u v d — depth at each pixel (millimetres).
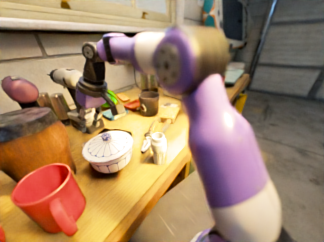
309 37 2649
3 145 236
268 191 128
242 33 2355
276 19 2795
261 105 2796
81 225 263
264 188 126
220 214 138
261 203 123
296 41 2769
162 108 703
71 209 251
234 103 1473
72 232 219
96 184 337
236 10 1918
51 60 595
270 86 3325
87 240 243
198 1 1382
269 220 124
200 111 133
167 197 434
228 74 1156
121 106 323
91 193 318
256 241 129
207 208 404
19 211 287
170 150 436
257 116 2408
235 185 124
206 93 129
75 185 260
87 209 287
